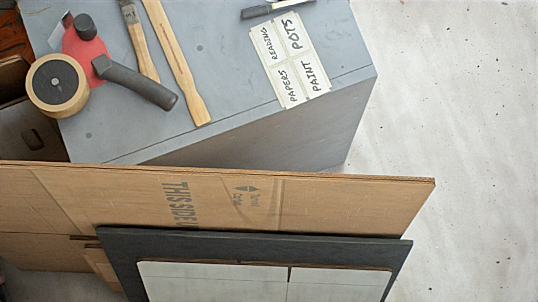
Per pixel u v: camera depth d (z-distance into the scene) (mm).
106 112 1730
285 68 1745
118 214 1758
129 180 1528
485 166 2437
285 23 1762
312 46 1754
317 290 2090
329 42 1757
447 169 2435
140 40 1743
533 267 2386
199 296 2168
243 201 1628
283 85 1739
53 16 1766
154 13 1764
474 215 2412
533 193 2423
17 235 1976
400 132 2454
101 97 1736
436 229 2405
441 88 2478
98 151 1716
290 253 1898
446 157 2441
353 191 1538
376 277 1990
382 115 2463
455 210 2414
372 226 1769
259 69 1747
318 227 1795
